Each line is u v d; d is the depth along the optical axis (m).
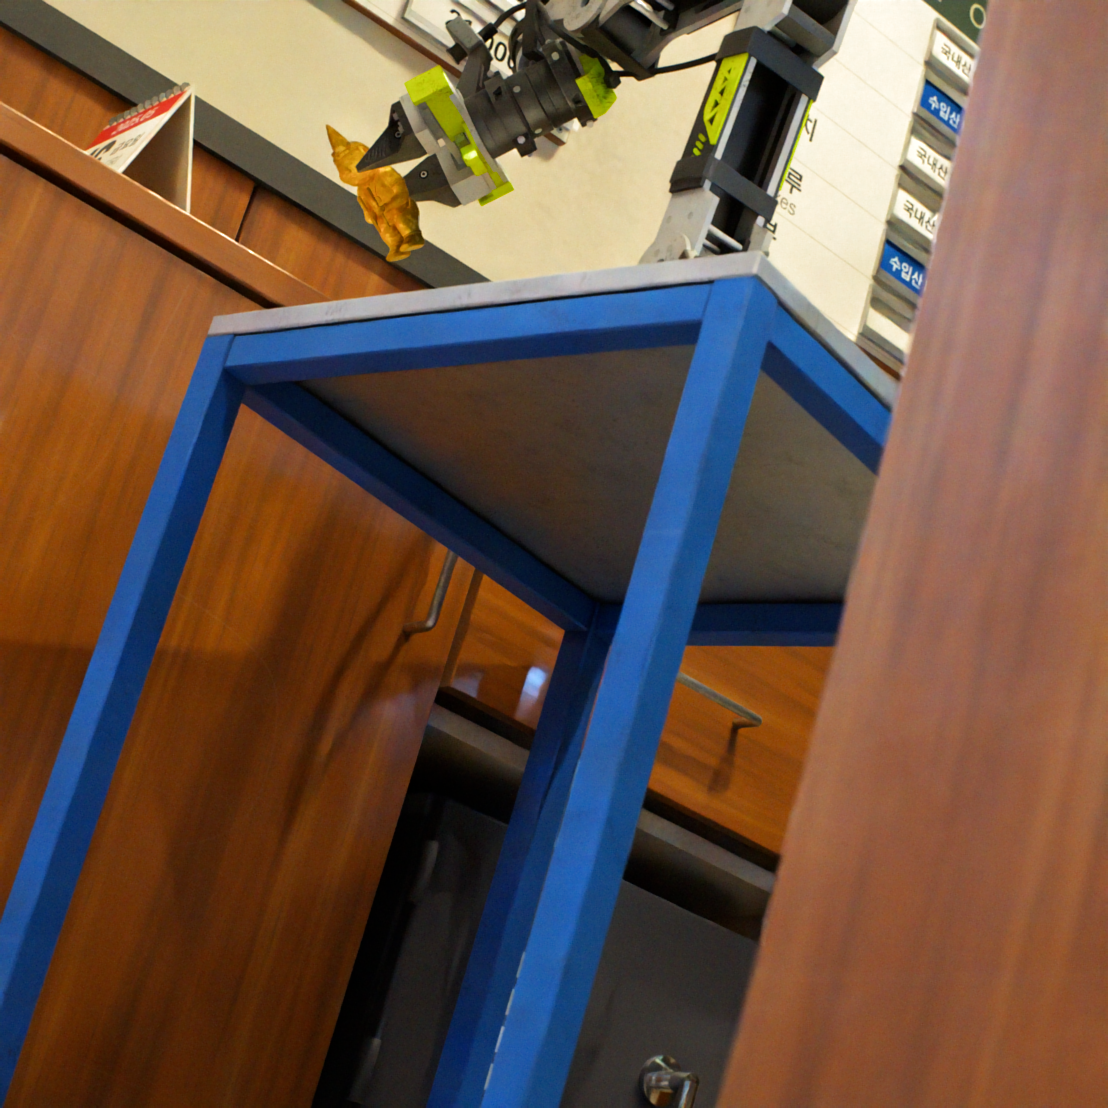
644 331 1.373
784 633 1.770
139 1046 1.675
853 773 0.745
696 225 1.674
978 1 2.925
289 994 1.756
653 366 1.476
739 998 2.061
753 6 1.744
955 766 0.712
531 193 2.462
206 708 1.740
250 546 1.778
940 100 2.851
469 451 1.684
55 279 1.701
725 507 1.650
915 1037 0.677
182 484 1.569
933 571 0.757
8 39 2.108
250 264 1.800
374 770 1.824
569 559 1.828
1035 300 0.775
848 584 1.718
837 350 1.393
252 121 2.261
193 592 1.744
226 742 1.747
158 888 1.699
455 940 1.884
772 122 1.752
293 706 1.786
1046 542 0.723
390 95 2.365
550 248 2.470
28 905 1.471
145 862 1.695
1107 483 0.714
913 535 0.772
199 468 1.580
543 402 1.572
